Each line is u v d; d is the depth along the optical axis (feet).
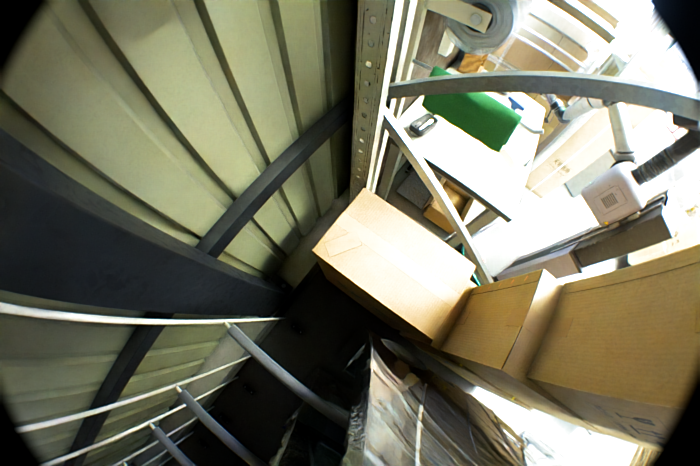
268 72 1.482
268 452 3.379
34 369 0.722
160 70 0.859
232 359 3.727
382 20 1.033
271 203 2.732
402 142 1.978
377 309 3.077
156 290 1.217
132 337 1.663
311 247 4.418
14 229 0.350
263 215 2.738
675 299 0.507
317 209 4.281
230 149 1.685
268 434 3.512
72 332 1.034
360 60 1.377
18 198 0.339
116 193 1.074
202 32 0.931
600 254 1.900
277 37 1.355
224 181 1.846
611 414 0.714
